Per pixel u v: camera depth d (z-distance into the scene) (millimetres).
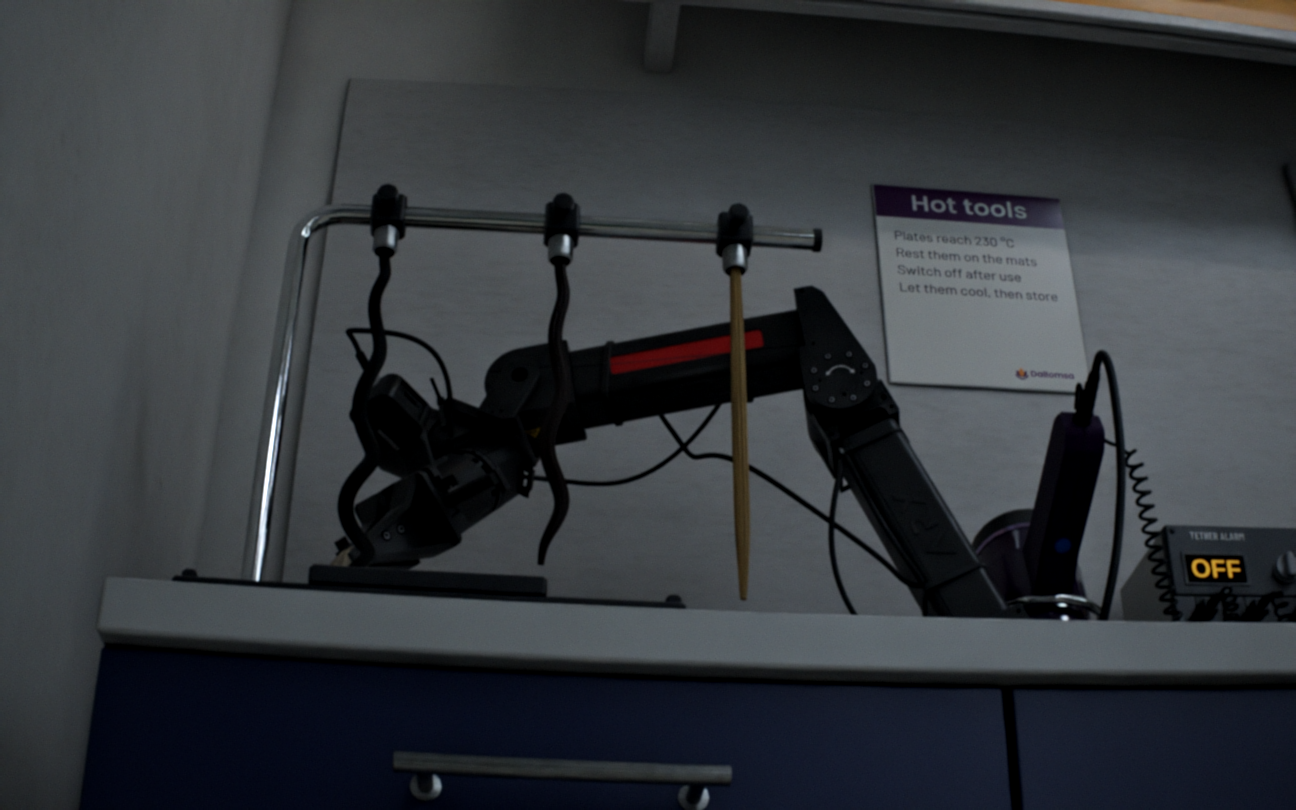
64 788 1055
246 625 832
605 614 853
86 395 1095
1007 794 830
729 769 788
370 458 1164
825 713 846
